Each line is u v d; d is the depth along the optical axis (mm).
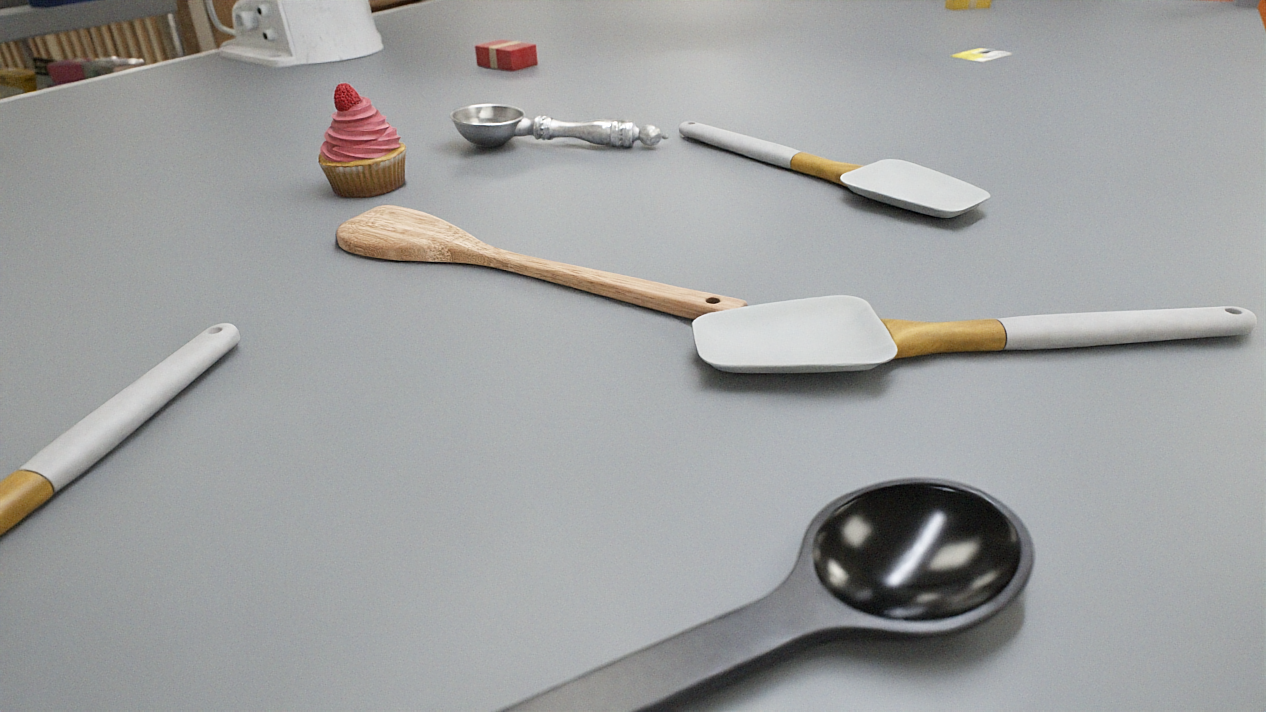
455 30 1254
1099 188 618
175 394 409
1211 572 295
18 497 334
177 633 287
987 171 656
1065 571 298
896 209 594
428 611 292
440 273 527
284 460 369
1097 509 325
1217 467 343
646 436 375
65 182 708
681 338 448
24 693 268
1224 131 726
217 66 1094
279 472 361
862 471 349
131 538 329
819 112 811
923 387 401
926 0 1361
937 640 274
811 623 267
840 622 266
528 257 518
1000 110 801
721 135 712
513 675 269
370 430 386
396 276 525
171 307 500
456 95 914
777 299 482
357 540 324
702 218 590
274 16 1070
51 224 624
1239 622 276
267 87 980
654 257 537
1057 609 283
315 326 473
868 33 1138
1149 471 343
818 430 375
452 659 275
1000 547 291
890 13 1266
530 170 690
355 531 328
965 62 976
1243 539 308
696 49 1080
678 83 927
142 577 310
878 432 372
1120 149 692
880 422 378
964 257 523
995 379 405
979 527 301
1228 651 266
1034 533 315
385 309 488
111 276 541
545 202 626
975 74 925
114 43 3535
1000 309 464
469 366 431
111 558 319
